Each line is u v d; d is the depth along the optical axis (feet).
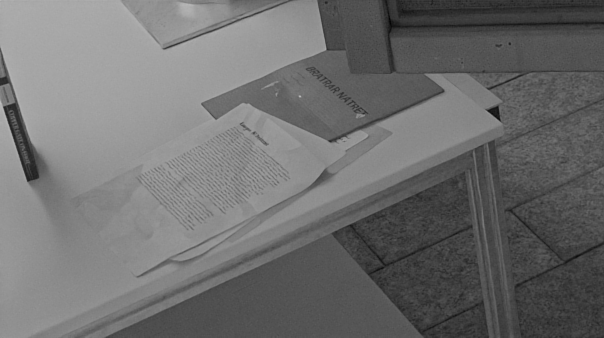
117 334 7.851
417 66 4.309
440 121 6.032
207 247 5.470
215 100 6.436
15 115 5.937
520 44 4.192
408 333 7.509
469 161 5.975
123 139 6.278
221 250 5.452
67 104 6.629
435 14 4.263
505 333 6.458
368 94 6.286
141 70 6.818
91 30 7.274
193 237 5.536
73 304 5.285
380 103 6.204
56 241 5.661
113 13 7.412
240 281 8.110
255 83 6.517
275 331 7.680
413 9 4.304
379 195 5.794
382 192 5.793
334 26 4.422
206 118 6.334
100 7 7.498
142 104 6.528
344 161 5.865
